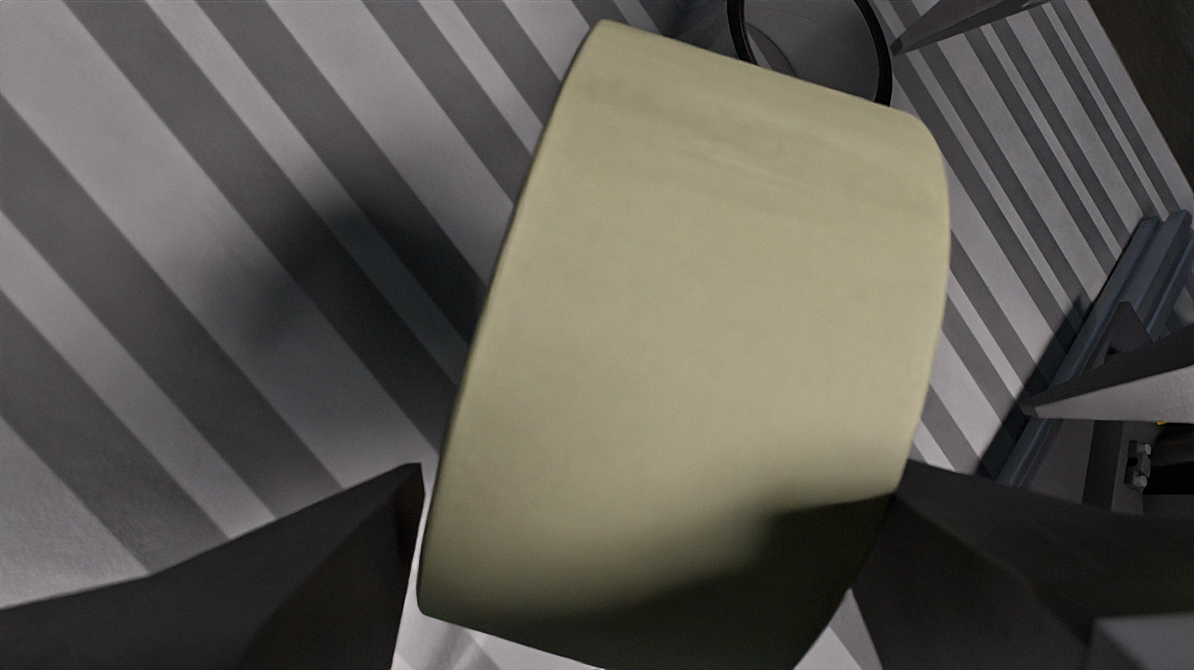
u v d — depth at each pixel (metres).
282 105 0.256
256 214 0.245
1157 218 0.532
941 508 0.072
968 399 0.410
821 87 0.104
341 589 0.073
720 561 0.082
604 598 0.087
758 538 0.080
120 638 0.056
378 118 0.272
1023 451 0.411
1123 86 0.569
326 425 0.244
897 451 0.078
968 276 0.430
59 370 0.212
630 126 0.083
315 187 0.256
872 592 0.086
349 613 0.075
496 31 0.303
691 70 0.093
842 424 0.078
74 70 0.227
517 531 0.083
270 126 0.252
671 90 0.088
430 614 0.103
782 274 0.079
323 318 0.250
